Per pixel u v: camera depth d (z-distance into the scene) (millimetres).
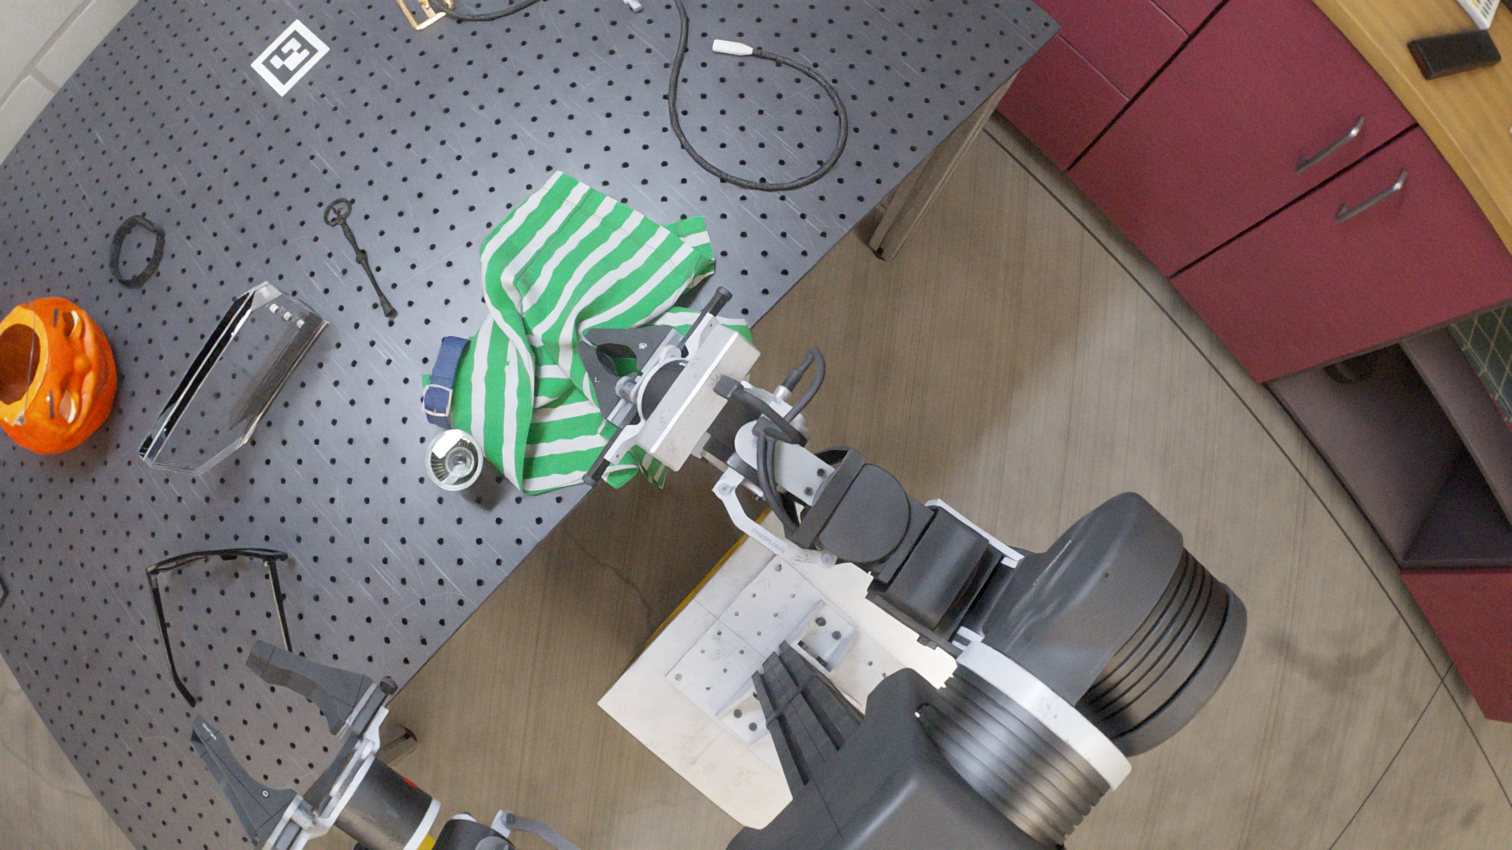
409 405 782
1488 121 776
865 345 1623
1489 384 1162
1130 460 1622
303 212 798
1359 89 863
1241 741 1568
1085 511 1607
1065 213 1672
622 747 1523
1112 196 1514
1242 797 1555
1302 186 1087
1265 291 1340
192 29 818
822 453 643
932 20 849
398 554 766
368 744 514
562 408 781
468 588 766
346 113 812
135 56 812
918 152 830
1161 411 1636
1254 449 1637
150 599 747
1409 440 1548
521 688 1526
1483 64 770
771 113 828
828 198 820
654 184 815
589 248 792
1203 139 1199
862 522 590
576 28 831
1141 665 365
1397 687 1595
